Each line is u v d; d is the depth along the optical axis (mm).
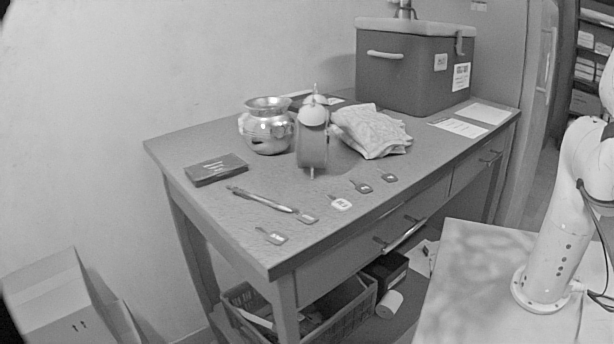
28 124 511
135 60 702
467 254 589
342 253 555
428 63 885
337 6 1132
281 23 993
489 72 1213
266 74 1019
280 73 1057
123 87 700
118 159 743
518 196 1419
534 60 1057
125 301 836
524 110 1151
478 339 405
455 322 441
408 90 941
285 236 446
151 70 745
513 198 1317
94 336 480
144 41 703
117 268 800
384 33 932
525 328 406
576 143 352
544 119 1473
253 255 413
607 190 277
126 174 771
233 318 914
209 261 1063
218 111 938
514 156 1236
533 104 1133
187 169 595
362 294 944
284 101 713
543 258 425
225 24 859
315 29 1099
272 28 977
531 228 1868
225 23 857
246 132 666
